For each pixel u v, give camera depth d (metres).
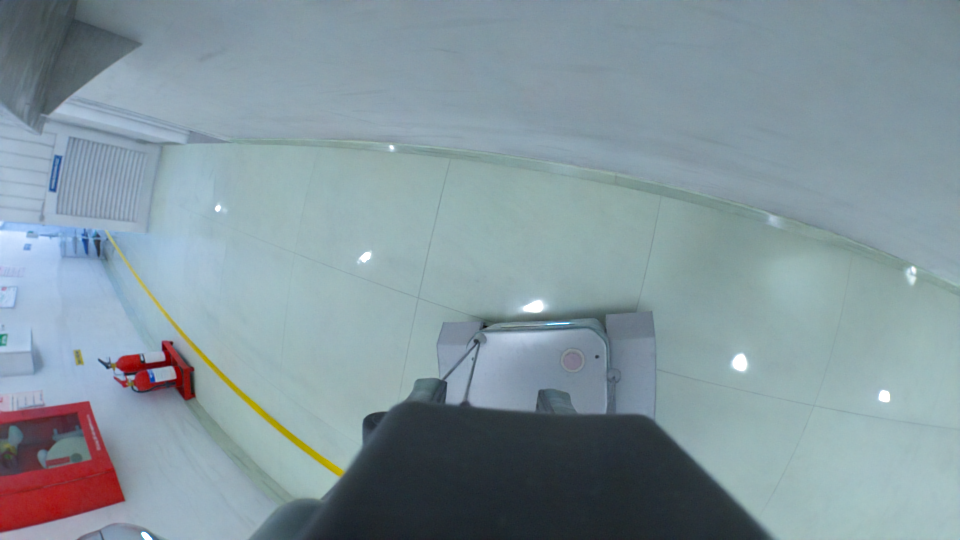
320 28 0.362
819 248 0.629
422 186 1.048
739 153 0.425
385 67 0.471
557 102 0.478
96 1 0.195
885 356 0.513
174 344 1.782
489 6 0.285
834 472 0.542
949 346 0.380
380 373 1.084
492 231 0.961
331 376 1.167
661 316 0.791
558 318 0.887
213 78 0.561
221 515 0.972
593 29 0.281
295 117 0.851
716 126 0.380
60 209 1.285
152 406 1.369
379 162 1.115
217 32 0.360
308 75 0.533
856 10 0.104
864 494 0.471
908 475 0.391
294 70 0.512
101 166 1.566
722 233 0.739
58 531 0.342
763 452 0.652
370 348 1.101
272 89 0.625
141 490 0.826
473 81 0.473
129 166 1.810
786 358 0.654
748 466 0.664
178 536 0.744
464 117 0.645
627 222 0.831
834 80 0.183
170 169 1.920
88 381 1.175
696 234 0.765
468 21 0.318
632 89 0.373
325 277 1.186
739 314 0.714
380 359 1.085
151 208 2.077
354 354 1.126
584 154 0.692
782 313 0.667
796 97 0.239
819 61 0.175
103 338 1.645
